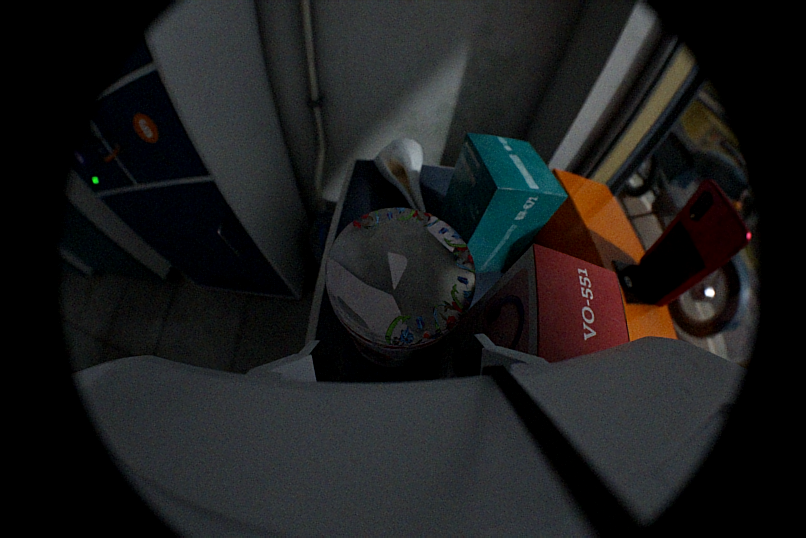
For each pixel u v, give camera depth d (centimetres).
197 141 23.6
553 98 36.8
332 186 68.3
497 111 45.8
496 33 30.2
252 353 70.7
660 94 21.6
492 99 43.3
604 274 11.0
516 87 39.8
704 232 11.5
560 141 36.9
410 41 33.2
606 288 10.5
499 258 29.4
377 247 14.5
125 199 29.5
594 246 23.6
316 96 41.4
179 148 23.5
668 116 25.8
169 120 19.1
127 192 28.0
